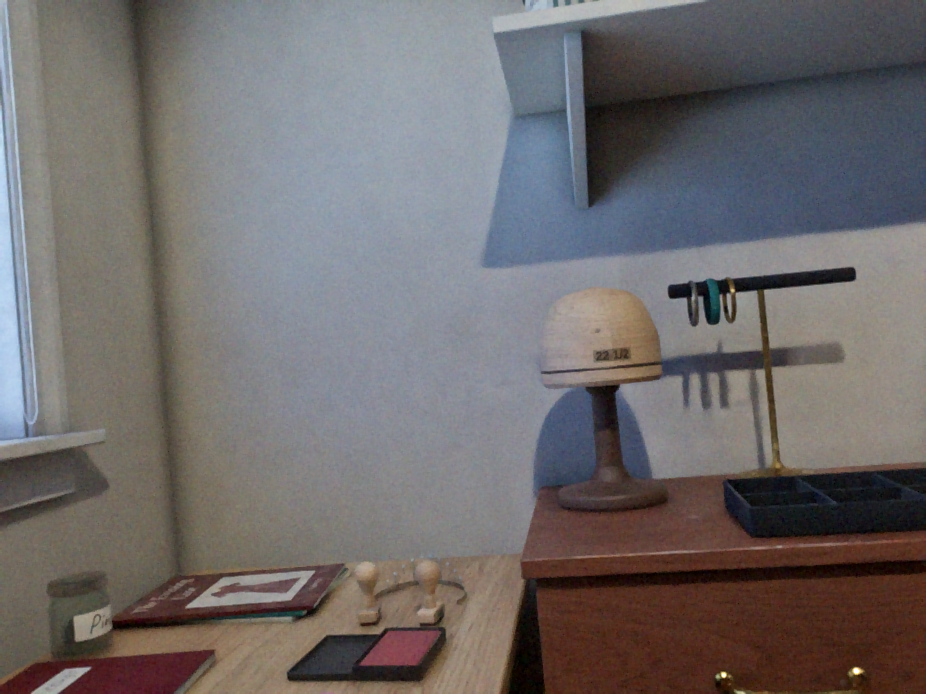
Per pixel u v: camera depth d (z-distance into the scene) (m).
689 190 1.253
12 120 1.043
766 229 1.235
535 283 1.289
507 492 1.294
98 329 1.206
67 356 1.127
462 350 1.306
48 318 1.070
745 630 0.779
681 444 1.253
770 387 1.104
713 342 1.246
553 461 1.283
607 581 0.799
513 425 1.293
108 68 1.298
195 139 1.380
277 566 1.283
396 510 1.321
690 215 1.253
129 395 1.273
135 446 1.277
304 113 1.350
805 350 1.225
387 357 1.325
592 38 1.000
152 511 1.309
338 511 1.336
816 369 1.223
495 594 1.019
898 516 0.775
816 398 1.223
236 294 1.366
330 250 1.342
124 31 1.358
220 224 1.372
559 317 1.033
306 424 1.346
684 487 1.129
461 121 1.309
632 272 1.266
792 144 1.230
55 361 1.074
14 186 1.039
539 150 1.290
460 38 1.310
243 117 1.367
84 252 1.189
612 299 1.015
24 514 1.013
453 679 0.753
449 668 0.782
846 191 1.218
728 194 1.244
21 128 1.057
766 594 0.776
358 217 1.335
